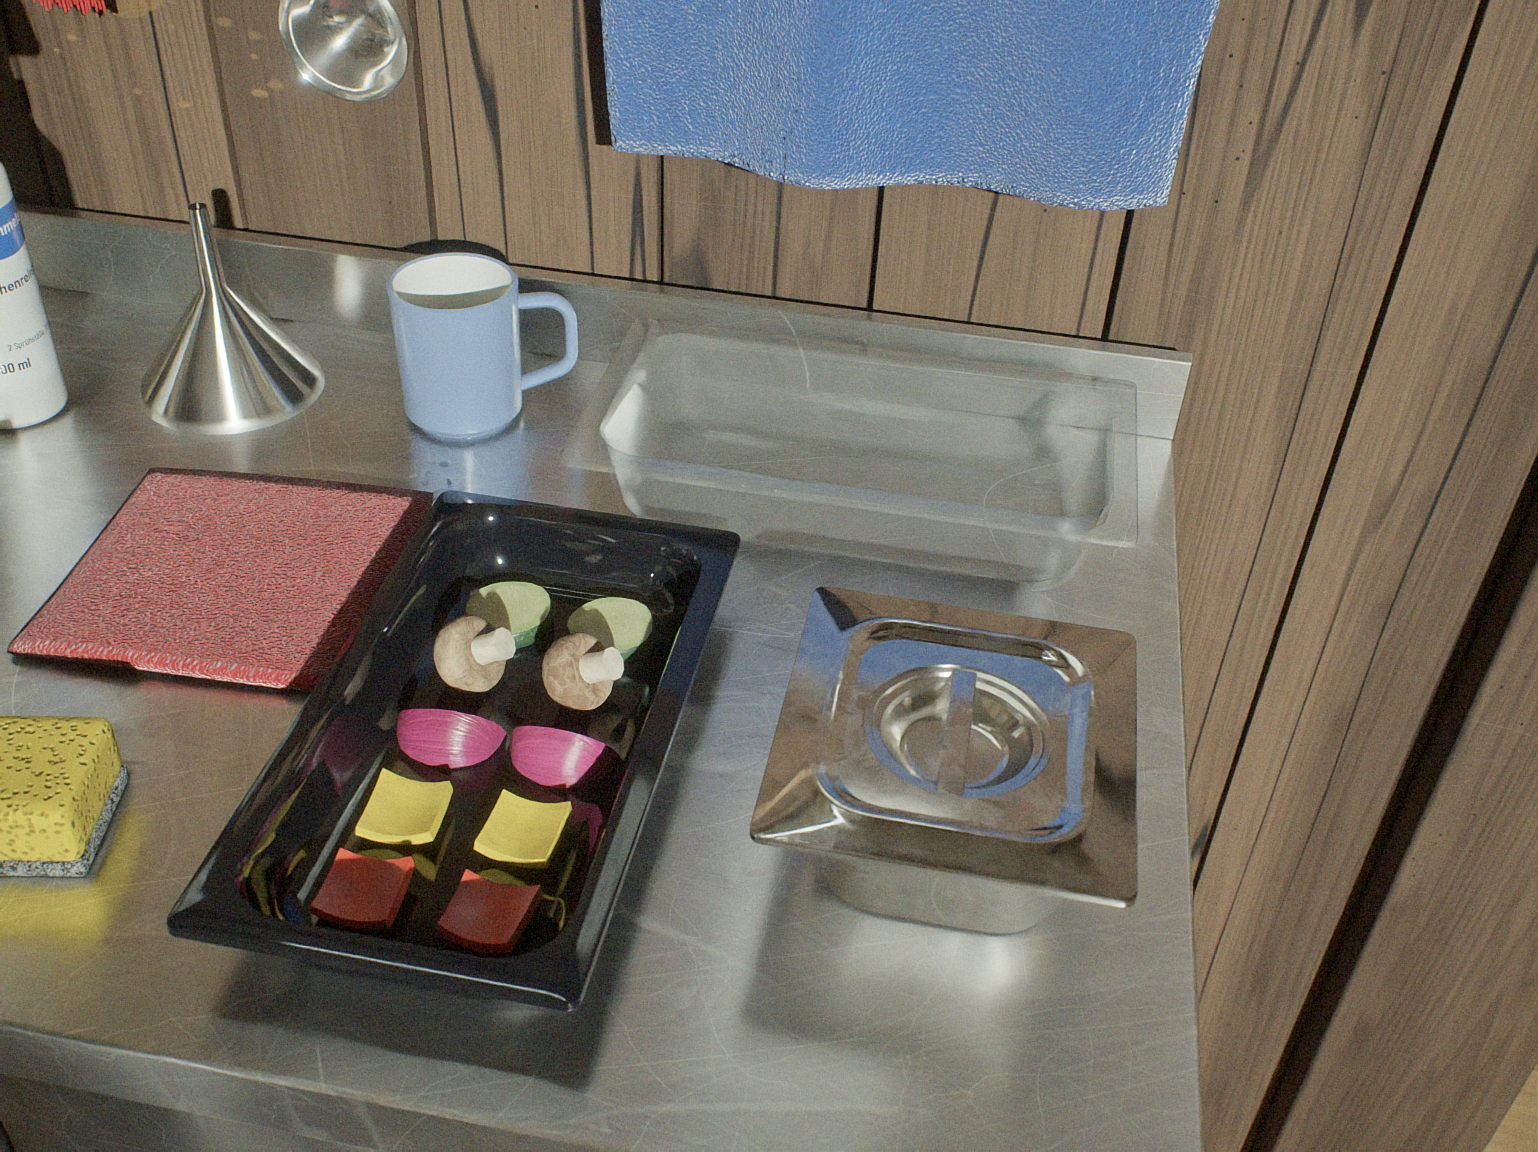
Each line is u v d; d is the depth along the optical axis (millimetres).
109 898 673
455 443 976
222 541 868
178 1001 632
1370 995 1294
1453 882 1198
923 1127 600
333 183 1060
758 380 1048
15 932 656
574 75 980
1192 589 1126
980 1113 606
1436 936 1237
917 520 929
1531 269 936
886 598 760
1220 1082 1466
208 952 652
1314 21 873
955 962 664
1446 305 960
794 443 993
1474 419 1003
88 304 1101
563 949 612
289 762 689
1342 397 1010
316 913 659
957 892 653
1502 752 1112
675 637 773
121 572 843
